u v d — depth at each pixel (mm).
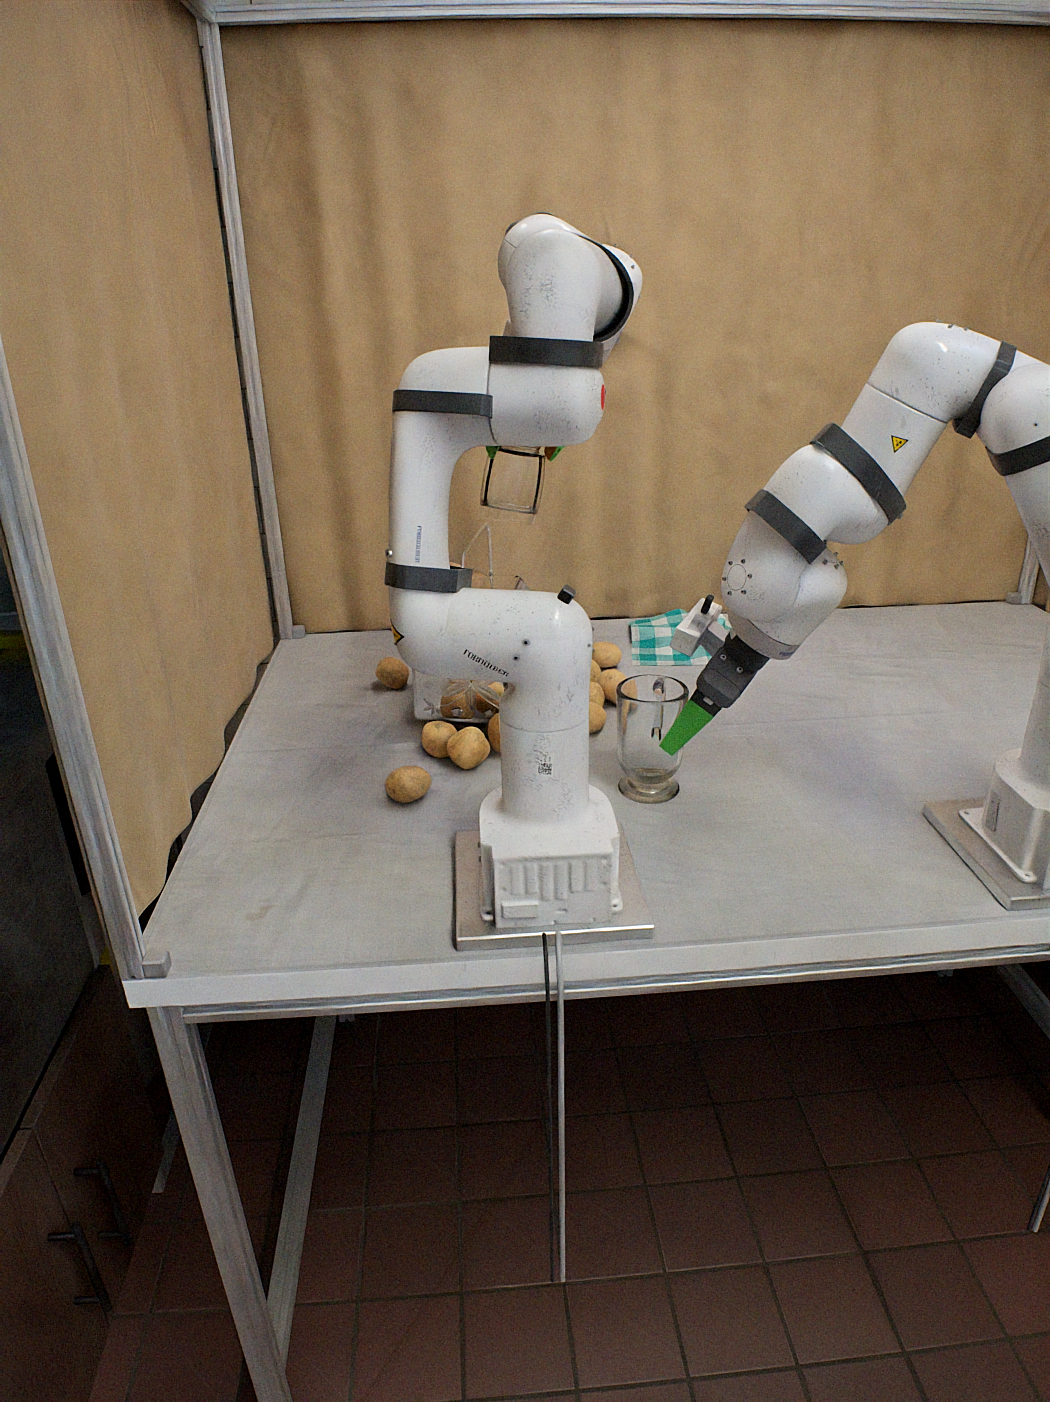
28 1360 1010
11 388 601
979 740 1151
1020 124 1326
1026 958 861
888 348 774
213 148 1308
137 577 904
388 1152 1611
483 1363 1278
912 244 1386
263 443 1417
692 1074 1755
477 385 729
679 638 920
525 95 1271
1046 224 1382
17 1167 1027
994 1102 1664
